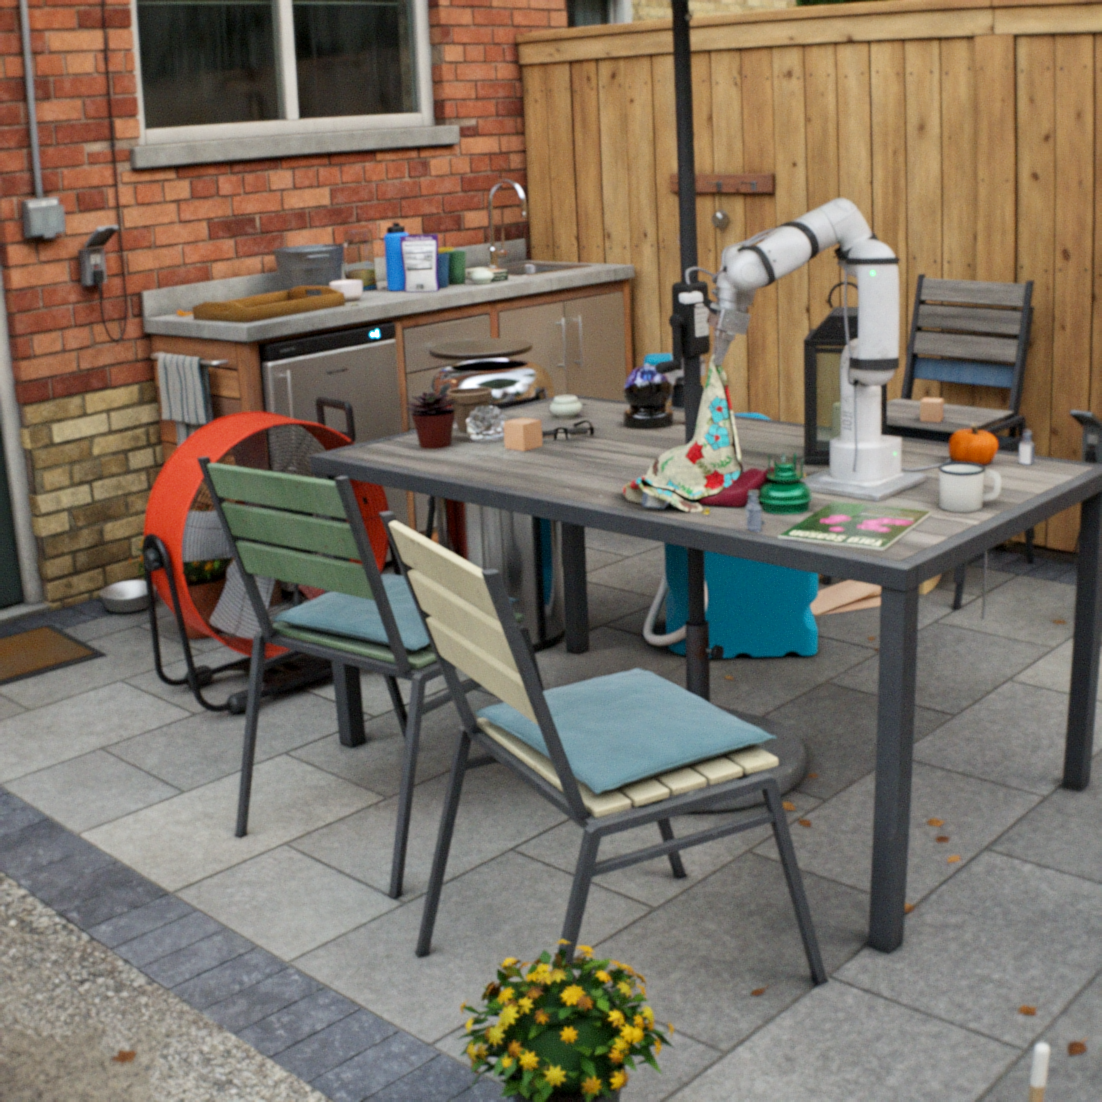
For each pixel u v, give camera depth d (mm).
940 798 3214
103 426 4894
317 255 5004
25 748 3720
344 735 3661
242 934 2797
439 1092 2293
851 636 4259
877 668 4002
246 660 4189
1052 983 2474
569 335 5624
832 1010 2456
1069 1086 2189
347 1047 2422
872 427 2896
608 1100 2058
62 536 4845
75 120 4630
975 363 4758
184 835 3217
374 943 2753
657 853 2297
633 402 3586
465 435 3618
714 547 2686
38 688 4144
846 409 2901
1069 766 3195
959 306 4807
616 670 4096
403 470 3279
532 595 4229
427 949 2700
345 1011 2529
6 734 3815
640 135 5683
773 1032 2406
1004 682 3852
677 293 3138
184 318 4832
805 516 2752
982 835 3031
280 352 4619
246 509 2943
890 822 2547
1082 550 3063
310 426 4067
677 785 2324
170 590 3773
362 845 3149
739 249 2775
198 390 4680
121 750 3692
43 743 3750
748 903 2830
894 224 4999
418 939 2705
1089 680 3117
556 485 3076
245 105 6473
